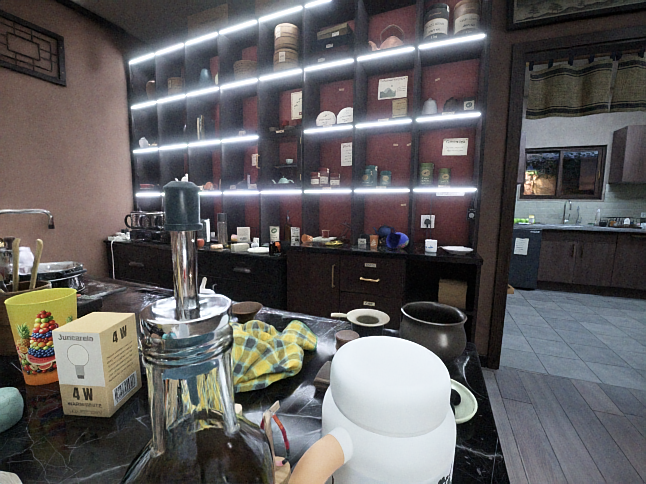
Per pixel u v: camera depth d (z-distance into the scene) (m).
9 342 0.453
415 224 1.960
